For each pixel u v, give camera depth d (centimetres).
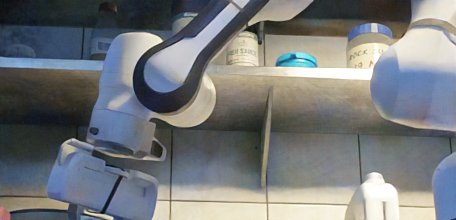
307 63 227.0
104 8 232.7
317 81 214.1
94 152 229.5
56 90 217.0
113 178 166.3
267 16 162.8
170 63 156.2
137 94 158.4
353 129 233.2
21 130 230.5
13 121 229.2
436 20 143.4
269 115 218.9
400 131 234.2
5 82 214.0
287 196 228.4
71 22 242.7
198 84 157.0
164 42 158.6
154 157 170.7
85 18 243.5
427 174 233.1
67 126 231.5
